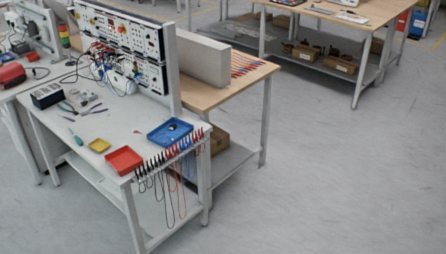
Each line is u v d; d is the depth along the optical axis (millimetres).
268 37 4572
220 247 2193
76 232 2265
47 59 2634
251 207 2471
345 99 3707
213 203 2497
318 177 2722
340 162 2868
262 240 2237
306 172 2770
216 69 2059
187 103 1980
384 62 3886
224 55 2006
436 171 2760
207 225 2338
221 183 2670
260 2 3706
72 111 1997
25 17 2731
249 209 2456
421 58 4644
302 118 3404
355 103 3512
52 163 2499
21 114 2368
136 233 1788
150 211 2150
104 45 2083
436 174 2730
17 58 2665
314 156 2933
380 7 3617
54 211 2409
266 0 3731
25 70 2331
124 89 2186
